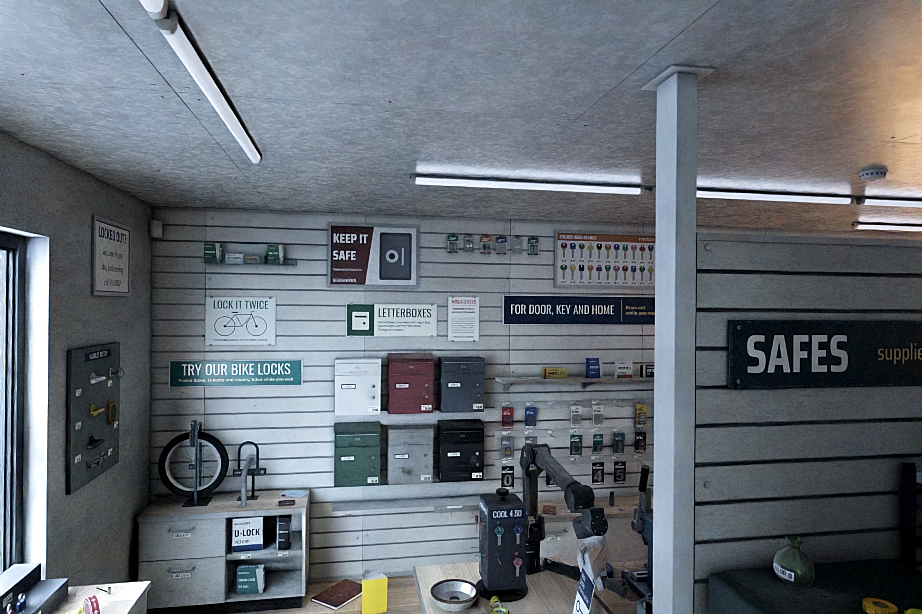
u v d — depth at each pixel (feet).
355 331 12.592
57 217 8.063
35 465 7.812
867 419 5.217
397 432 12.320
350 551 12.592
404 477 12.346
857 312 5.198
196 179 9.297
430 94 5.463
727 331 4.929
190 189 10.116
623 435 13.505
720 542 4.920
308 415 12.434
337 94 5.485
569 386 13.490
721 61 4.679
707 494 4.895
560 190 9.231
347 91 5.405
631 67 4.810
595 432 13.591
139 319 11.208
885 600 4.364
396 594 11.975
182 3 3.848
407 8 3.886
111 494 9.971
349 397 12.140
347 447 12.133
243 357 12.197
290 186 9.782
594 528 5.315
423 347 12.879
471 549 13.072
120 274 10.203
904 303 5.247
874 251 5.190
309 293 12.438
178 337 11.968
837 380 5.082
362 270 12.614
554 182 9.184
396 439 12.305
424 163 8.118
